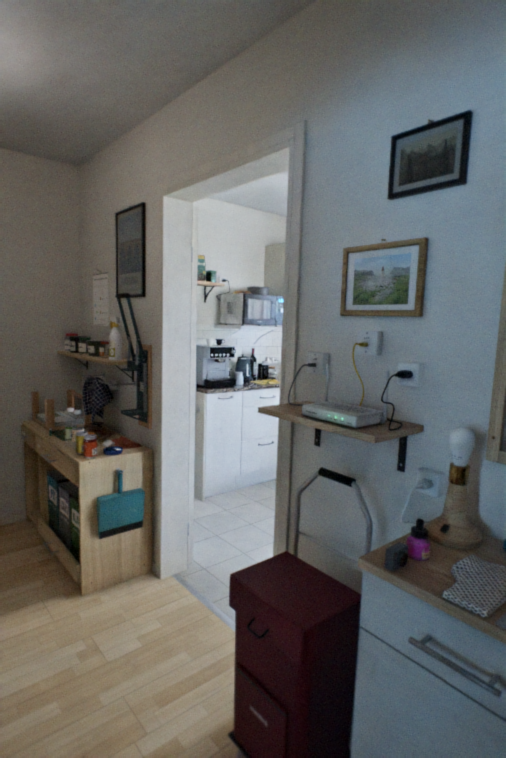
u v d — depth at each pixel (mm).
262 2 1487
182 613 2246
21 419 3130
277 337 4557
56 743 1540
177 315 2398
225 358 3764
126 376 2761
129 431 2774
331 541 1558
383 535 1393
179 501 2549
